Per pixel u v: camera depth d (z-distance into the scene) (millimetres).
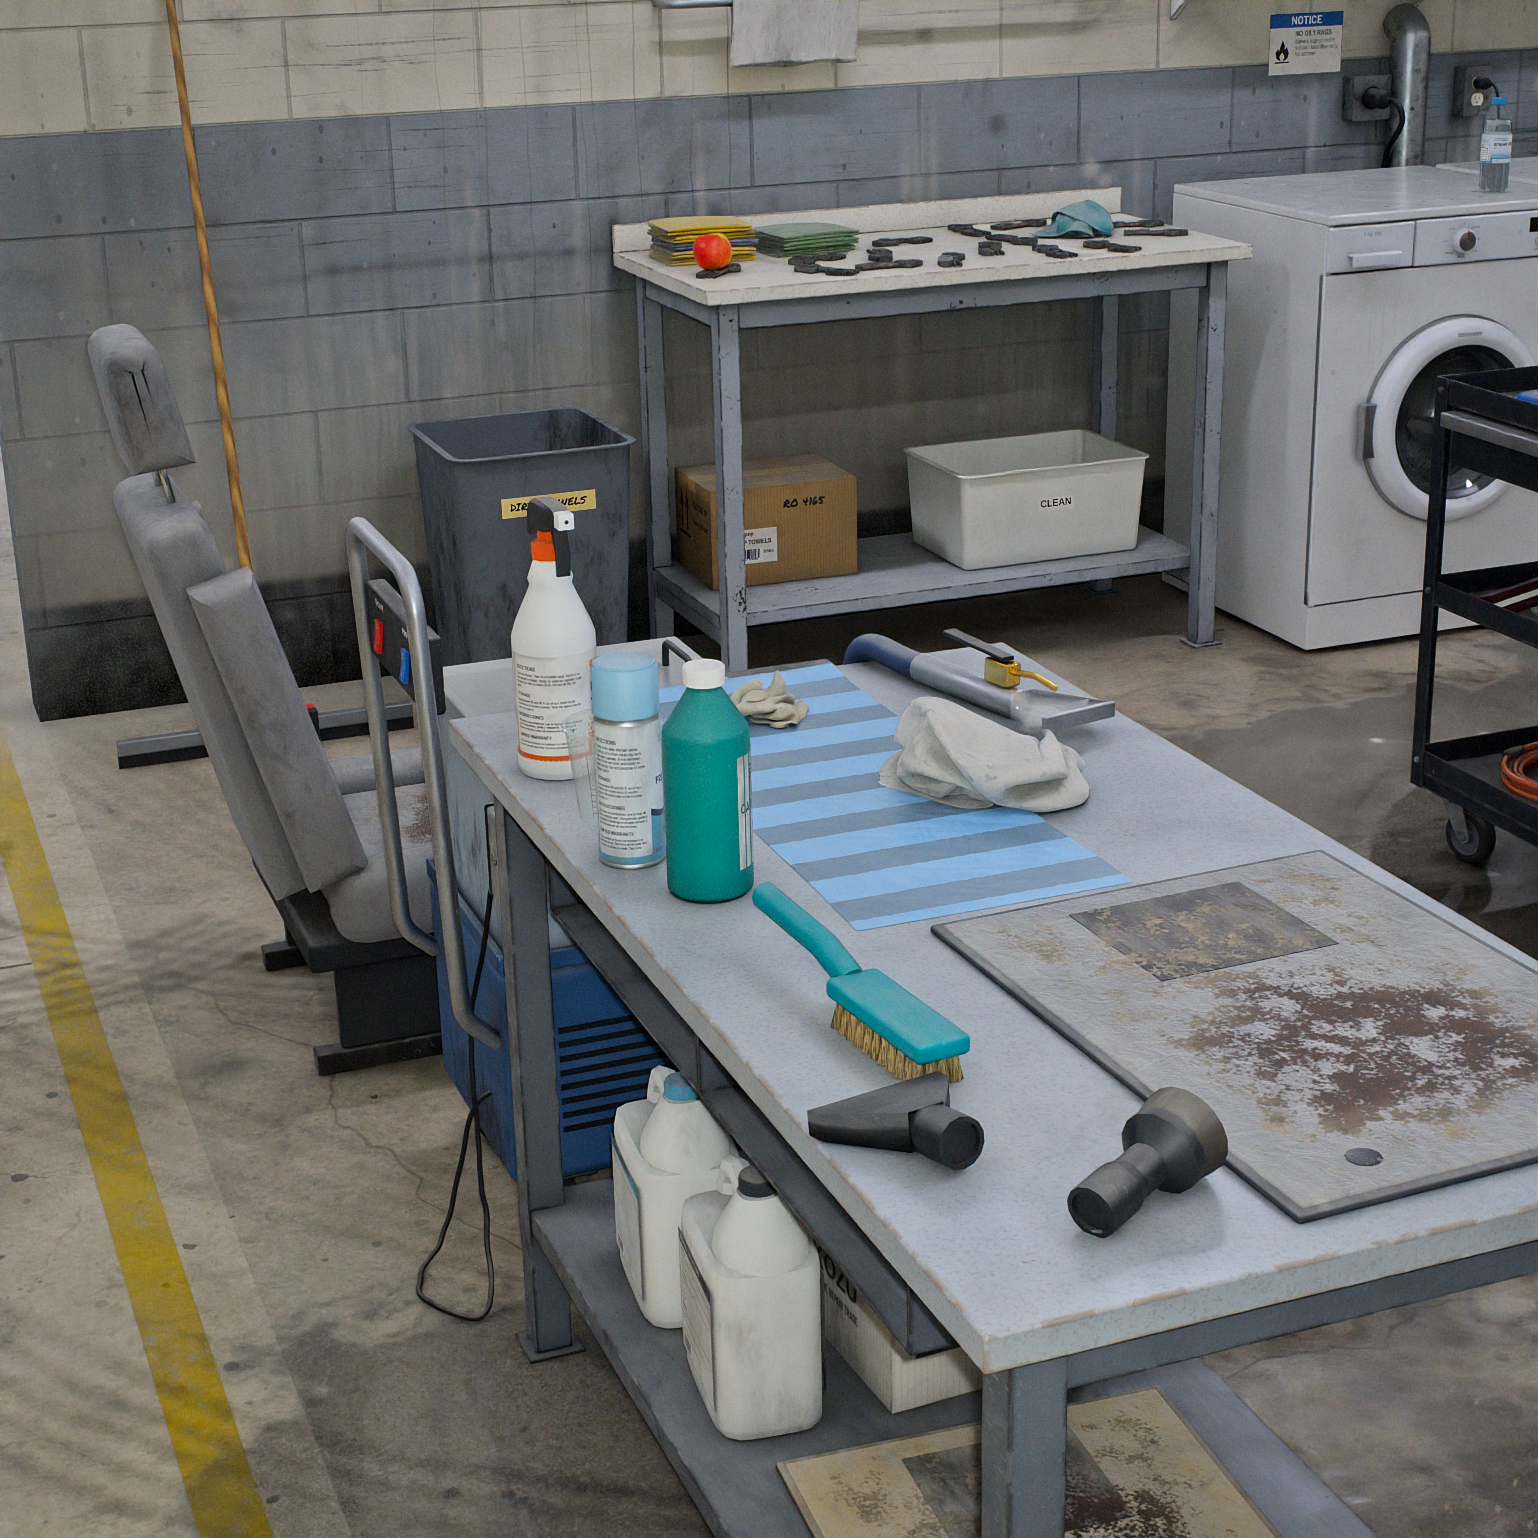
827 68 5670
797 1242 2552
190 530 3563
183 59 5173
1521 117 6360
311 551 5584
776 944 2290
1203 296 5563
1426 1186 1843
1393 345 5541
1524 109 6356
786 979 2219
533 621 2660
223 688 3642
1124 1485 2503
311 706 4212
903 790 2651
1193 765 2708
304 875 3733
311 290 5409
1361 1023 2087
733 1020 2143
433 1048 3908
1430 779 4521
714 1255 2569
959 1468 2535
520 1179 3070
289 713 3622
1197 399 5649
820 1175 1937
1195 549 5752
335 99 5306
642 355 5641
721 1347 2568
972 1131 1884
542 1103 3015
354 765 4179
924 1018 2036
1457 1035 2062
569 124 5500
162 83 5173
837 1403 2663
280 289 5385
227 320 5365
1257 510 5813
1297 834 2513
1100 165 5984
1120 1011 2121
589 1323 2860
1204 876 2393
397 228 5435
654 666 2422
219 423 5426
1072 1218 1807
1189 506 6098
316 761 3664
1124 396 6197
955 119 5817
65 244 5201
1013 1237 1799
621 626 5416
